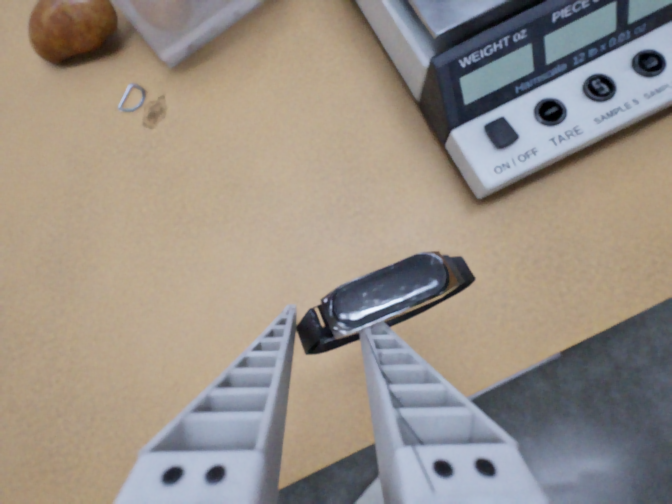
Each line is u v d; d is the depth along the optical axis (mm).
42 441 330
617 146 330
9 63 422
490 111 307
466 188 337
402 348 125
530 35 283
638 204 318
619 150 329
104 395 333
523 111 302
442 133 323
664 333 1100
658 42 302
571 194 326
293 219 348
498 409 1105
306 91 374
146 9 347
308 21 391
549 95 302
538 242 320
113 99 397
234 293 339
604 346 1109
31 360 347
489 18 296
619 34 299
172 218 361
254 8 402
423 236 332
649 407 1065
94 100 399
